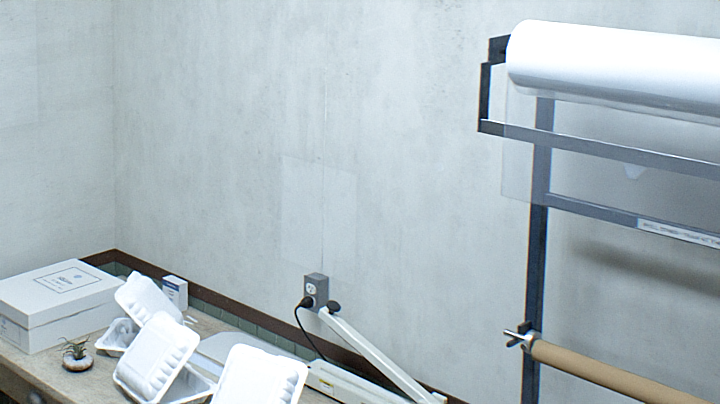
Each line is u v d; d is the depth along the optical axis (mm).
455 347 2811
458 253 2764
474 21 2639
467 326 2773
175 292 3575
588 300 2507
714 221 2269
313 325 3198
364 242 3002
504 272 2667
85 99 3751
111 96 3827
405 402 2837
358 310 3053
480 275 2722
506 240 2650
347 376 2977
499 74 2605
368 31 2895
